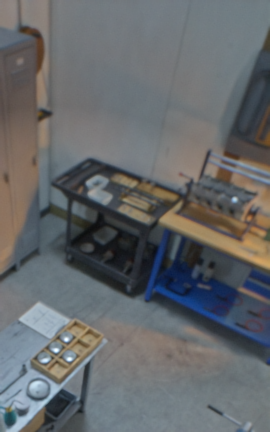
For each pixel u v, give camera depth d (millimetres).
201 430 3110
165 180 3547
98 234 4193
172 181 3511
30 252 4131
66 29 3227
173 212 3209
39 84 3549
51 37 3348
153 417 3170
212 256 3752
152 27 2842
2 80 2721
